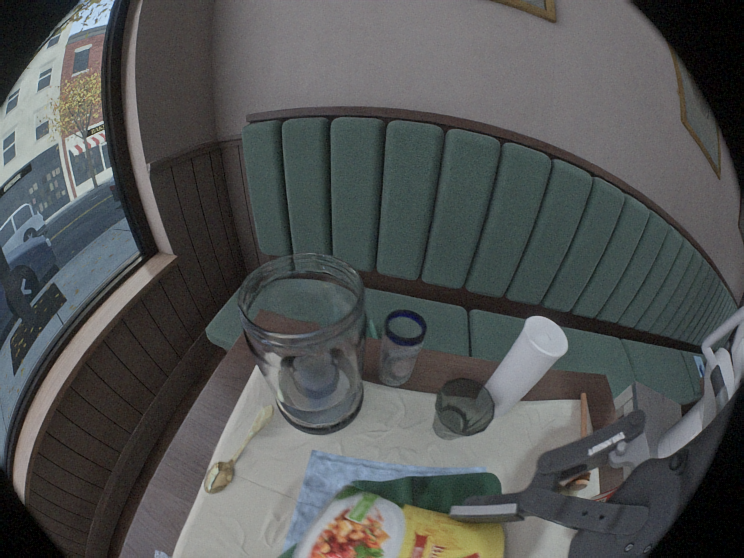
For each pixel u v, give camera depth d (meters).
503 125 0.612
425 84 0.608
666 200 0.409
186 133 0.720
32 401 0.218
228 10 0.469
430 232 0.760
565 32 0.274
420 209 0.699
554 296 0.721
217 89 0.737
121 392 0.609
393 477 0.211
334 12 0.482
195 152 0.793
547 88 0.463
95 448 0.418
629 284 0.560
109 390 0.552
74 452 0.308
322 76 0.662
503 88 0.531
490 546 0.063
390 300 0.851
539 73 0.441
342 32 0.536
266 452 0.229
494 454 0.222
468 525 0.083
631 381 0.499
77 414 0.381
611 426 0.057
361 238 0.816
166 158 0.657
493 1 0.314
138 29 0.242
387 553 0.070
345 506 0.099
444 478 0.203
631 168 0.458
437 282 0.841
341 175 0.697
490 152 0.533
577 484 0.144
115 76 0.340
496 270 0.742
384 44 0.544
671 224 0.376
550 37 0.323
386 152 0.629
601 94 0.363
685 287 0.391
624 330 0.738
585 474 0.146
